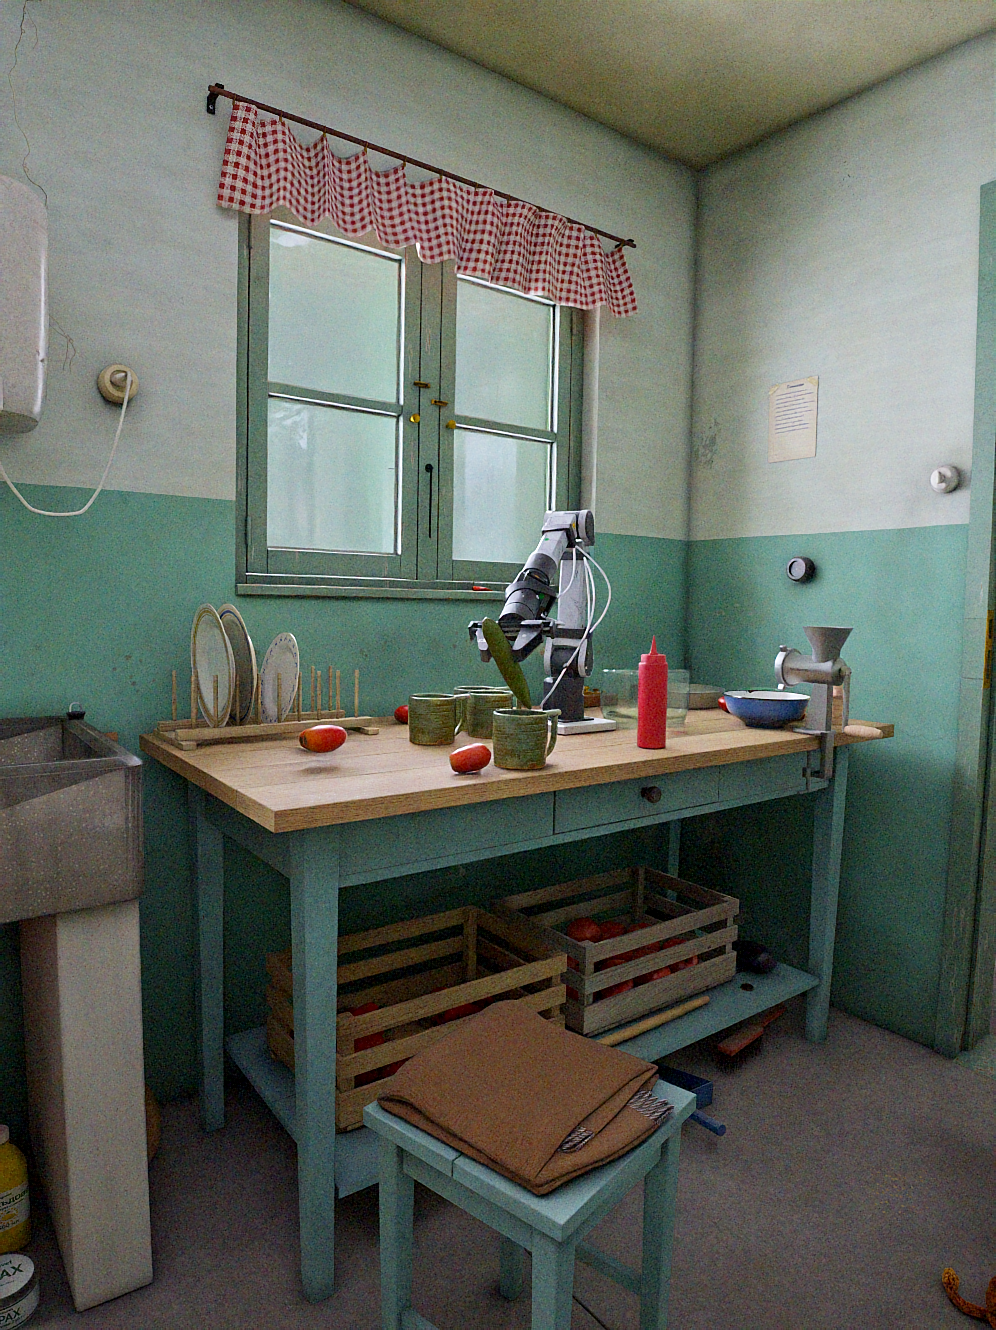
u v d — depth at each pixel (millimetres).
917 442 1938
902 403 1963
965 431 1847
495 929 1766
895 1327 1153
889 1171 1499
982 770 1851
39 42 1411
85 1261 1150
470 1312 1182
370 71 1791
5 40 1380
